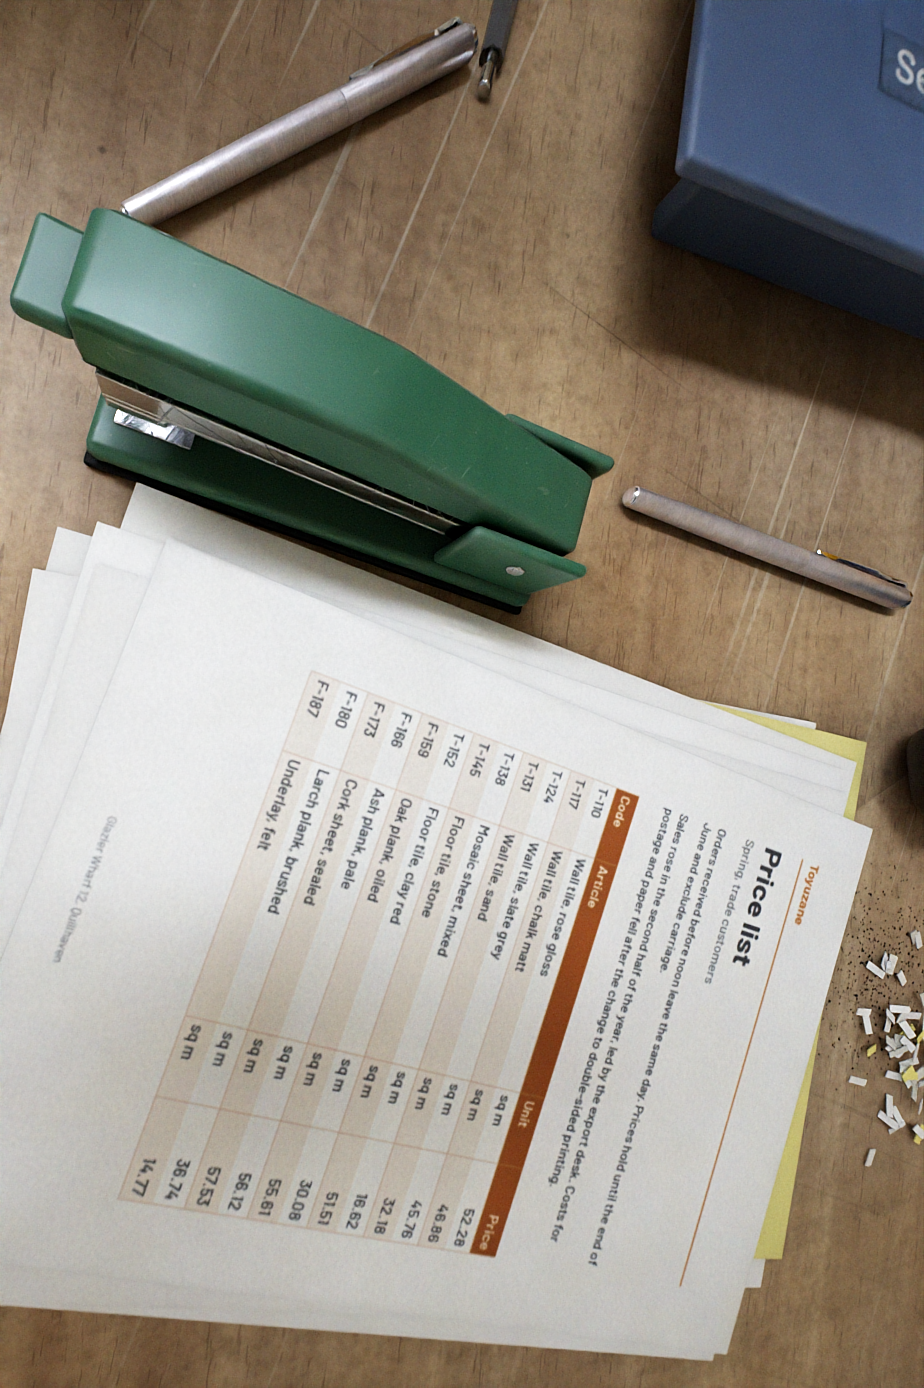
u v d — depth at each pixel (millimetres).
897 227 162
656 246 196
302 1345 169
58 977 148
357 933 166
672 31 197
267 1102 161
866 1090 219
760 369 206
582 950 184
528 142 185
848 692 216
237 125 164
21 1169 146
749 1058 199
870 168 160
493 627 178
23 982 146
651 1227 190
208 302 105
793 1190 211
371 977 167
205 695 156
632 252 194
